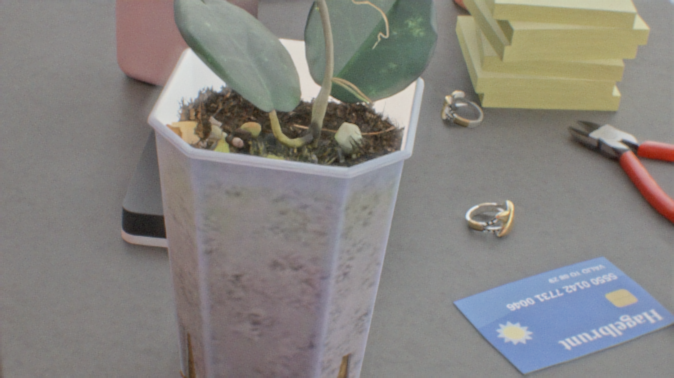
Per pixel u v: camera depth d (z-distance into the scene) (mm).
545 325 576
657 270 618
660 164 699
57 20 792
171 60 713
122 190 644
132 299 573
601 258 622
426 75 766
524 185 673
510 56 718
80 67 745
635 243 636
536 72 730
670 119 741
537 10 714
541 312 584
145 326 558
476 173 679
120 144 679
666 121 739
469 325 574
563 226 644
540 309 586
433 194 660
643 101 757
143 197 608
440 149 697
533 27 712
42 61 748
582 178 682
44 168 655
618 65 726
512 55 717
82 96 718
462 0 835
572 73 729
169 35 706
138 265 594
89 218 622
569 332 573
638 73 786
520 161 692
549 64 727
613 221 650
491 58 726
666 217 653
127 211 599
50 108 705
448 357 555
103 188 644
